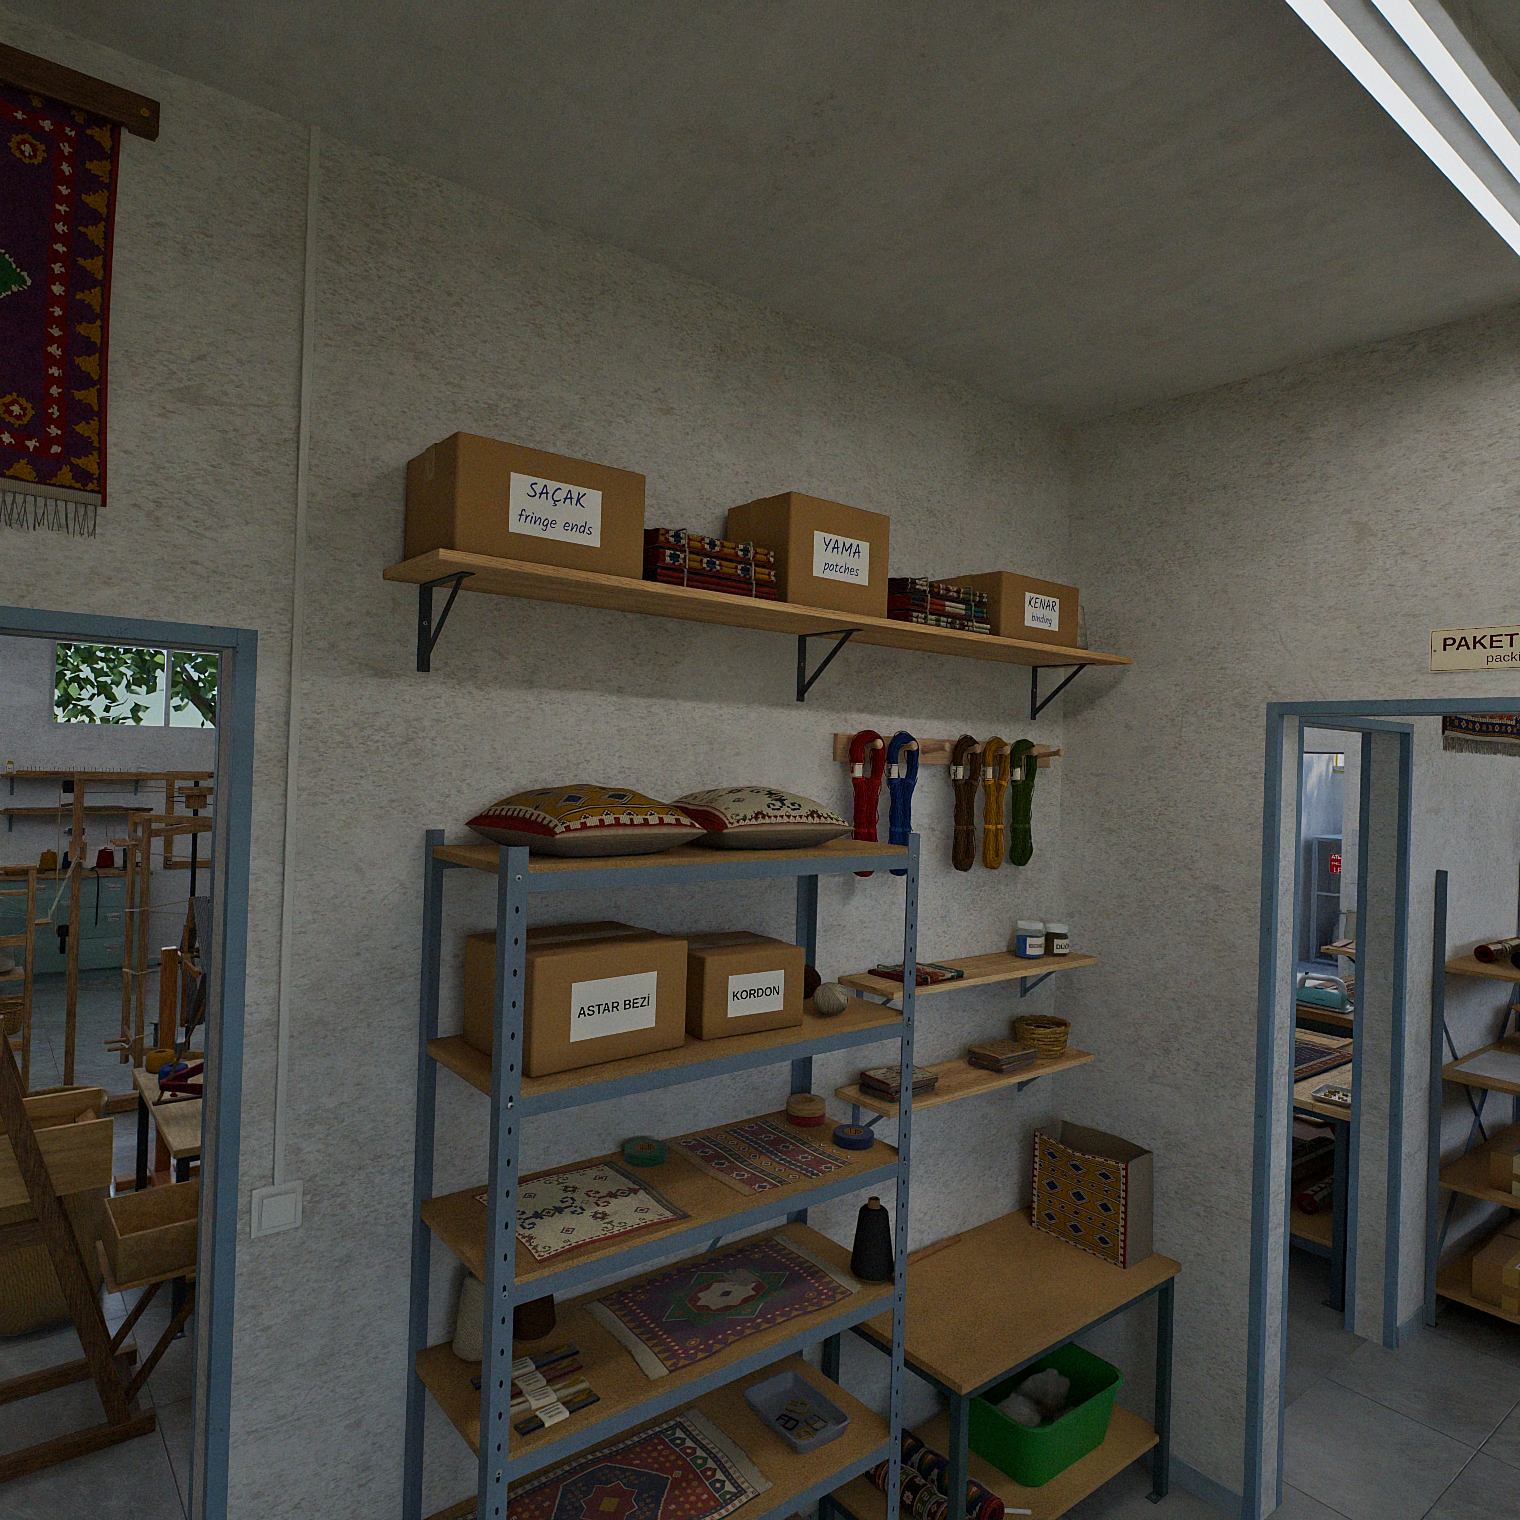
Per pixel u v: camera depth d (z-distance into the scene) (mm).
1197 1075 2736
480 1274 1627
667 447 2185
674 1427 2148
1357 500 2463
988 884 2892
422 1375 1808
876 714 2598
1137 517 2925
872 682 2587
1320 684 2518
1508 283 2131
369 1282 1815
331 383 1750
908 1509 2358
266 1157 1704
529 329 1980
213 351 1635
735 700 2312
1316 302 2245
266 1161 1704
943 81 1556
